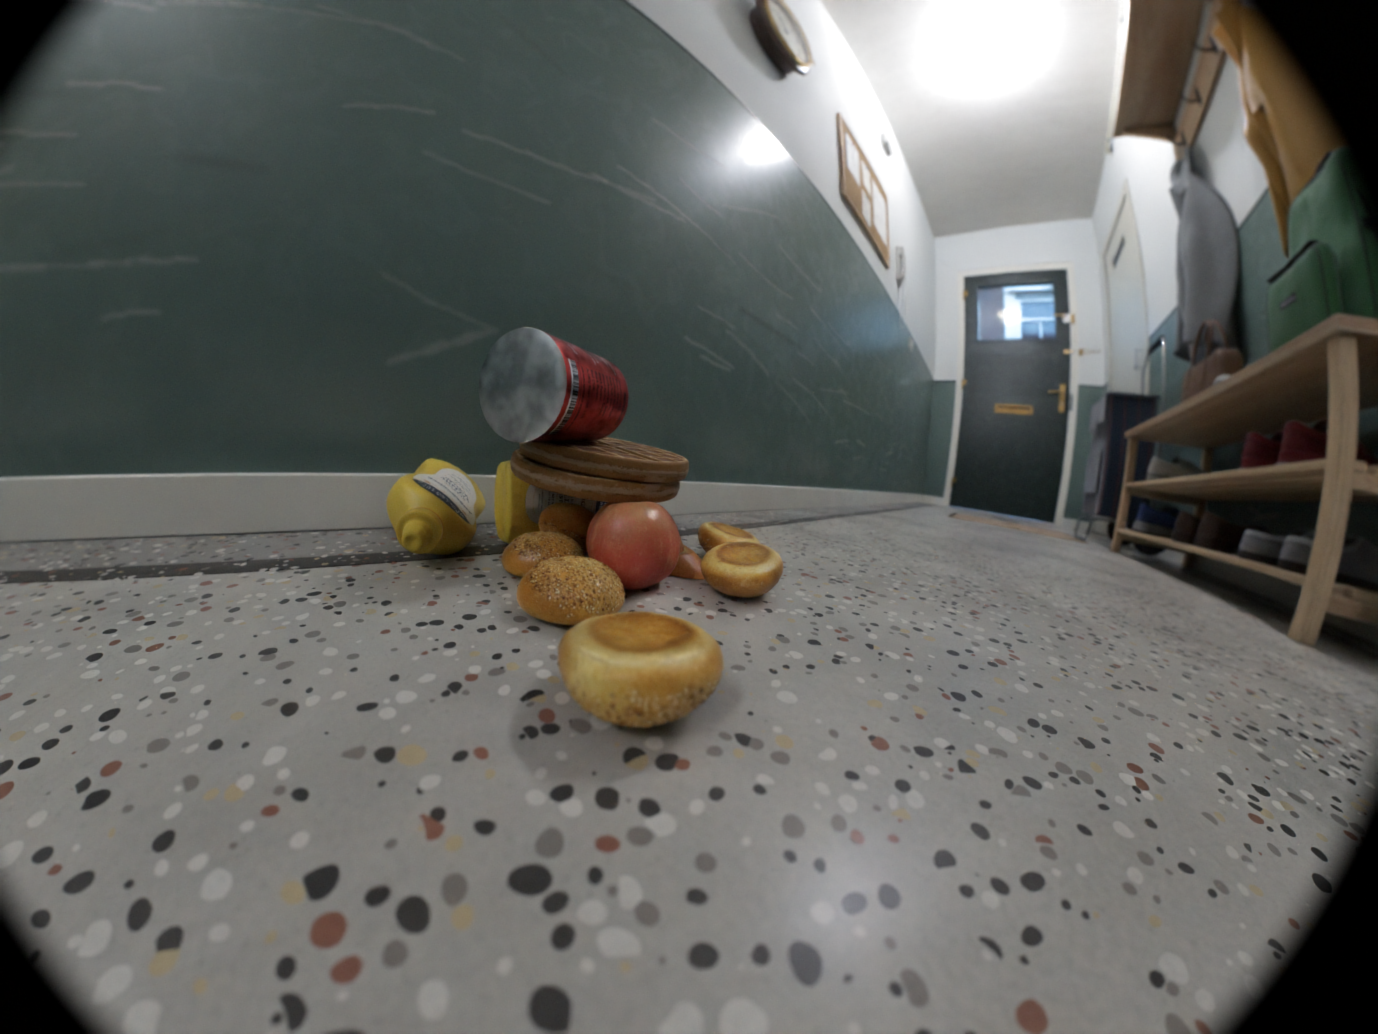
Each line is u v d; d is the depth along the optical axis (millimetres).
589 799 94
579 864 72
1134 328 1035
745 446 841
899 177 1573
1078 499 1785
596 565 232
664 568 275
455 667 151
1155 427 561
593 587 212
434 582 245
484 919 52
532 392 238
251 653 113
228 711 78
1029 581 383
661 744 123
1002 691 149
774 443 927
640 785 103
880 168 1323
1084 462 1740
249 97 140
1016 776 91
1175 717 88
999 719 127
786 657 196
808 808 94
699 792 101
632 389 597
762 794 101
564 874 68
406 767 90
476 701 131
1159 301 752
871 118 1222
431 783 87
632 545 258
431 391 390
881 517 1062
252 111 151
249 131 159
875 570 406
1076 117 788
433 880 57
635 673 109
